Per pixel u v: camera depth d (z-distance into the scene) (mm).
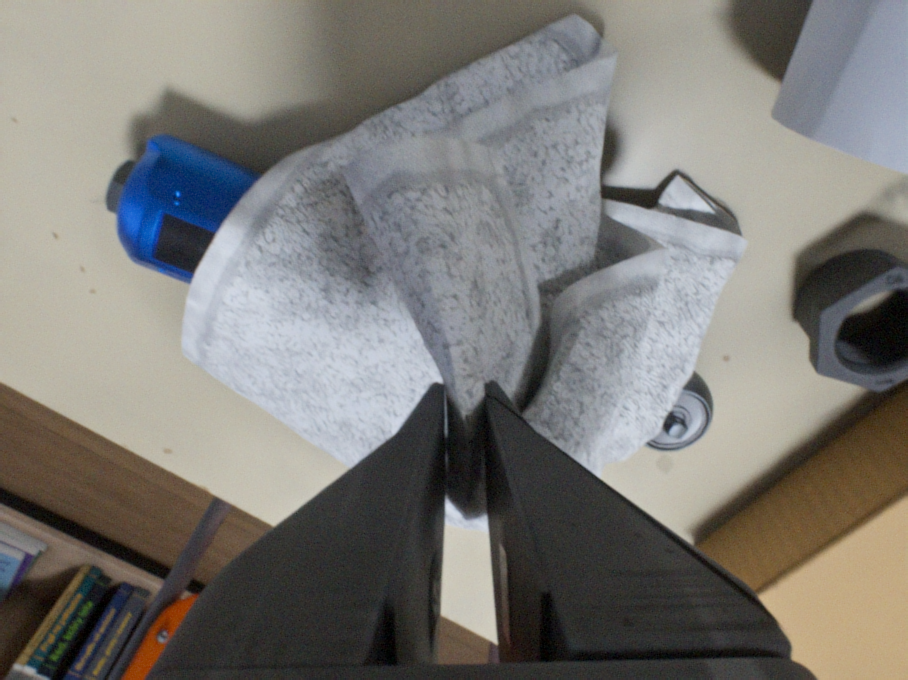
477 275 123
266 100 200
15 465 1327
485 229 132
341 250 180
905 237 216
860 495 239
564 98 160
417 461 91
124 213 178
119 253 231
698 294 204
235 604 60
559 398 134
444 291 115
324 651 54
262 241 176
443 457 117
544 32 180
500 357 134
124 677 464
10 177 217
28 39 193
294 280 180
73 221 225
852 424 258
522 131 159
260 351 201
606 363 141
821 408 256
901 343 219
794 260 222
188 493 1351
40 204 222
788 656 54
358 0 184
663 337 203
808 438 264
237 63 195
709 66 190
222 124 205
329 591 62
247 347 201
